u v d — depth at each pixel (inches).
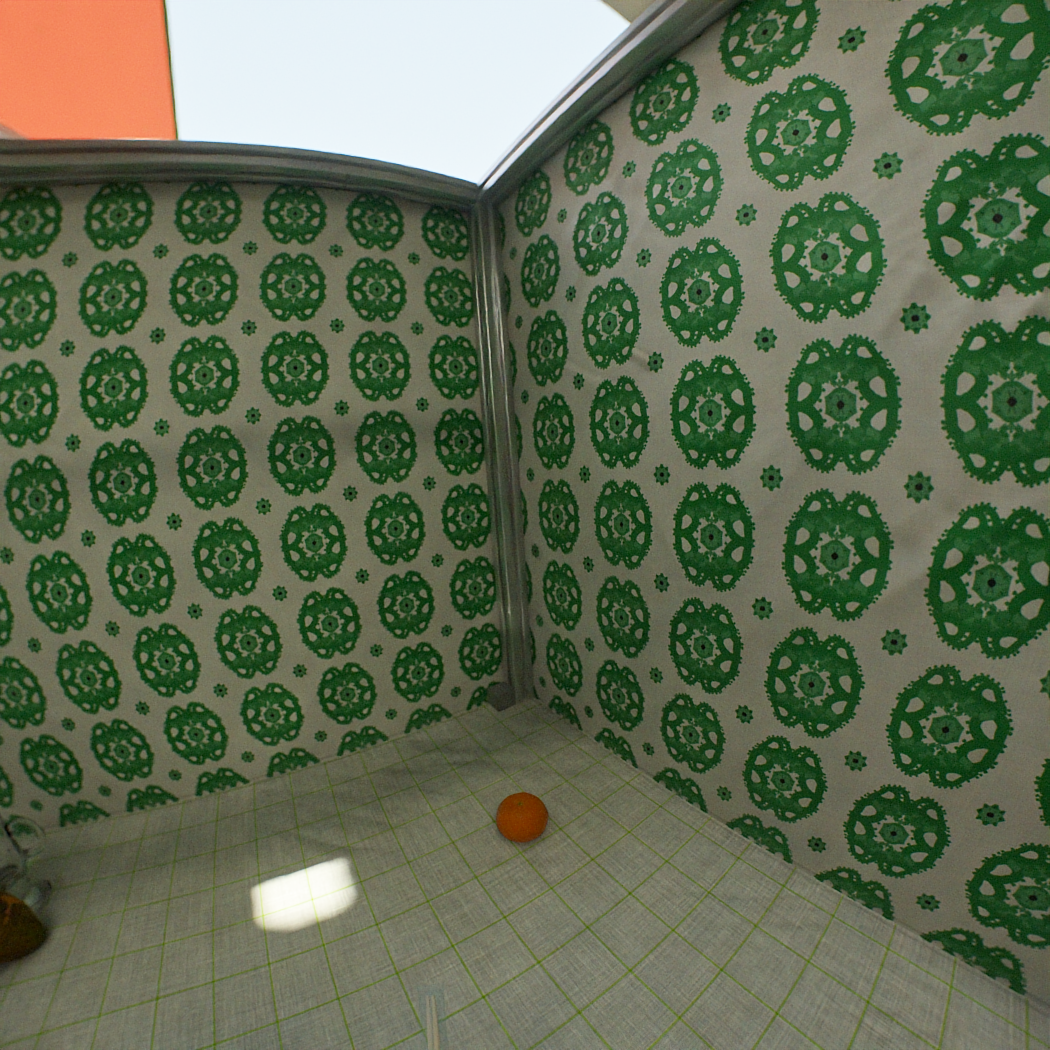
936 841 6.91
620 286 14.81
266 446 17.53
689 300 12.38
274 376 17.09
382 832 16.17
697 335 12.56
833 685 10.40
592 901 12.14
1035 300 4.01
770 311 10.03
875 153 5.57
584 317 17.04
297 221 15.70
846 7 4.06
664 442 15.03
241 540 17.50
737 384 11.79
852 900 9.05
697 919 10.48
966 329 5.53
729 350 11.68
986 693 6.20
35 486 11.12
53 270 9.56
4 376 9.35
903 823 7.95
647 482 16.22
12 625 10.86
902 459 7.83
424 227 19.58
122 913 8.99
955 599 6.99
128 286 11.93
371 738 22.92
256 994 7.65
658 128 10.52
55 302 10.04
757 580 12.60
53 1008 4.80
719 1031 6.38
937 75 3.55
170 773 15.97
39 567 11.61
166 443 14.69
